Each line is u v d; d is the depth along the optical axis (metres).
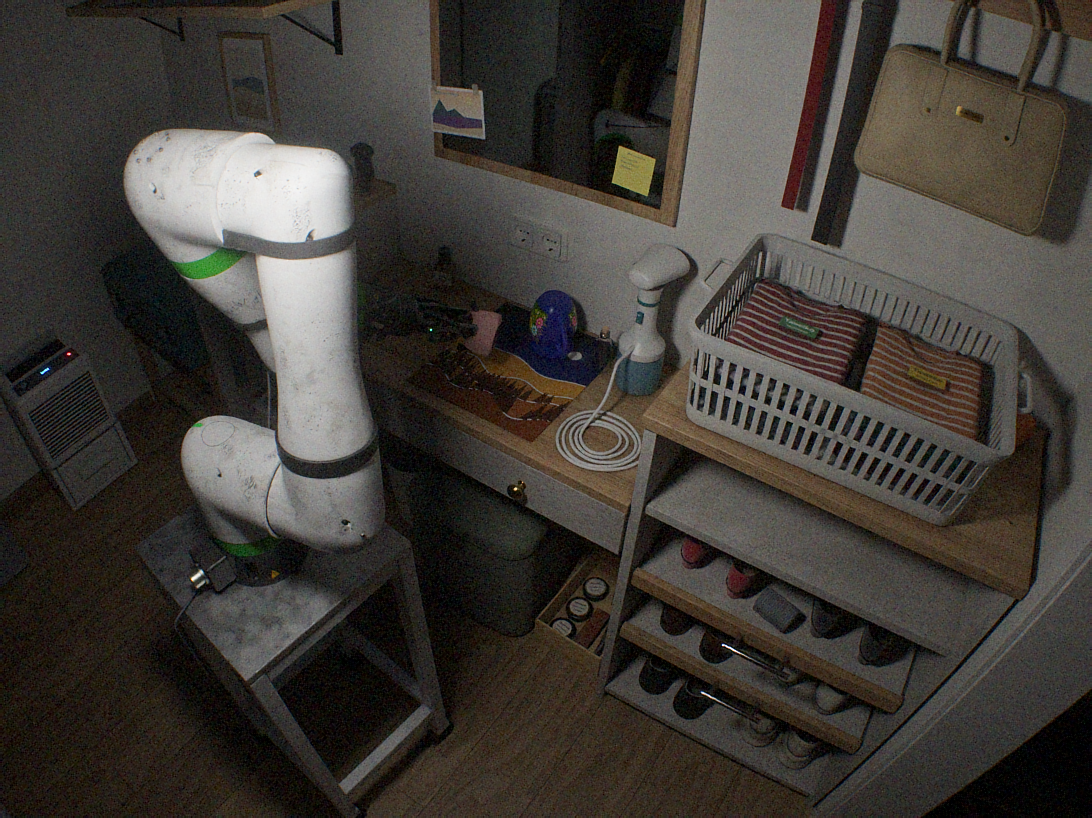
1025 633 0.799
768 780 1.537
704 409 1.019
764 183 1.153
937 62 0.799
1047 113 0.743
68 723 1.502
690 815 1.476
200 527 1.078
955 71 0.791
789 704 1.342
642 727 1.650
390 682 1.716
